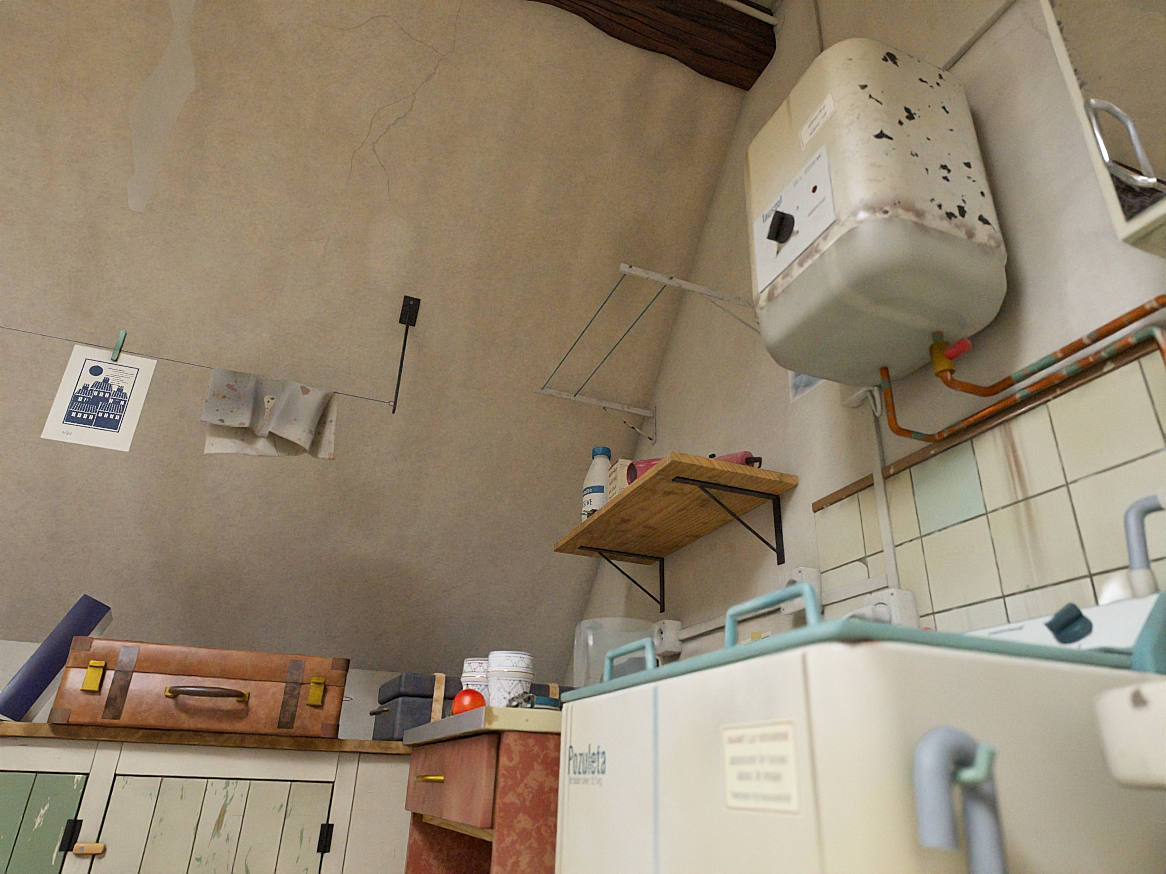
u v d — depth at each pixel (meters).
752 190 1.171
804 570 1.245
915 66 1.047
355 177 1.712
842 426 1.278
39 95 1.516
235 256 1.702
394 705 1.671
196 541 1.891
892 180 0.923
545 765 0.984
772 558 1.399
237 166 1.645
